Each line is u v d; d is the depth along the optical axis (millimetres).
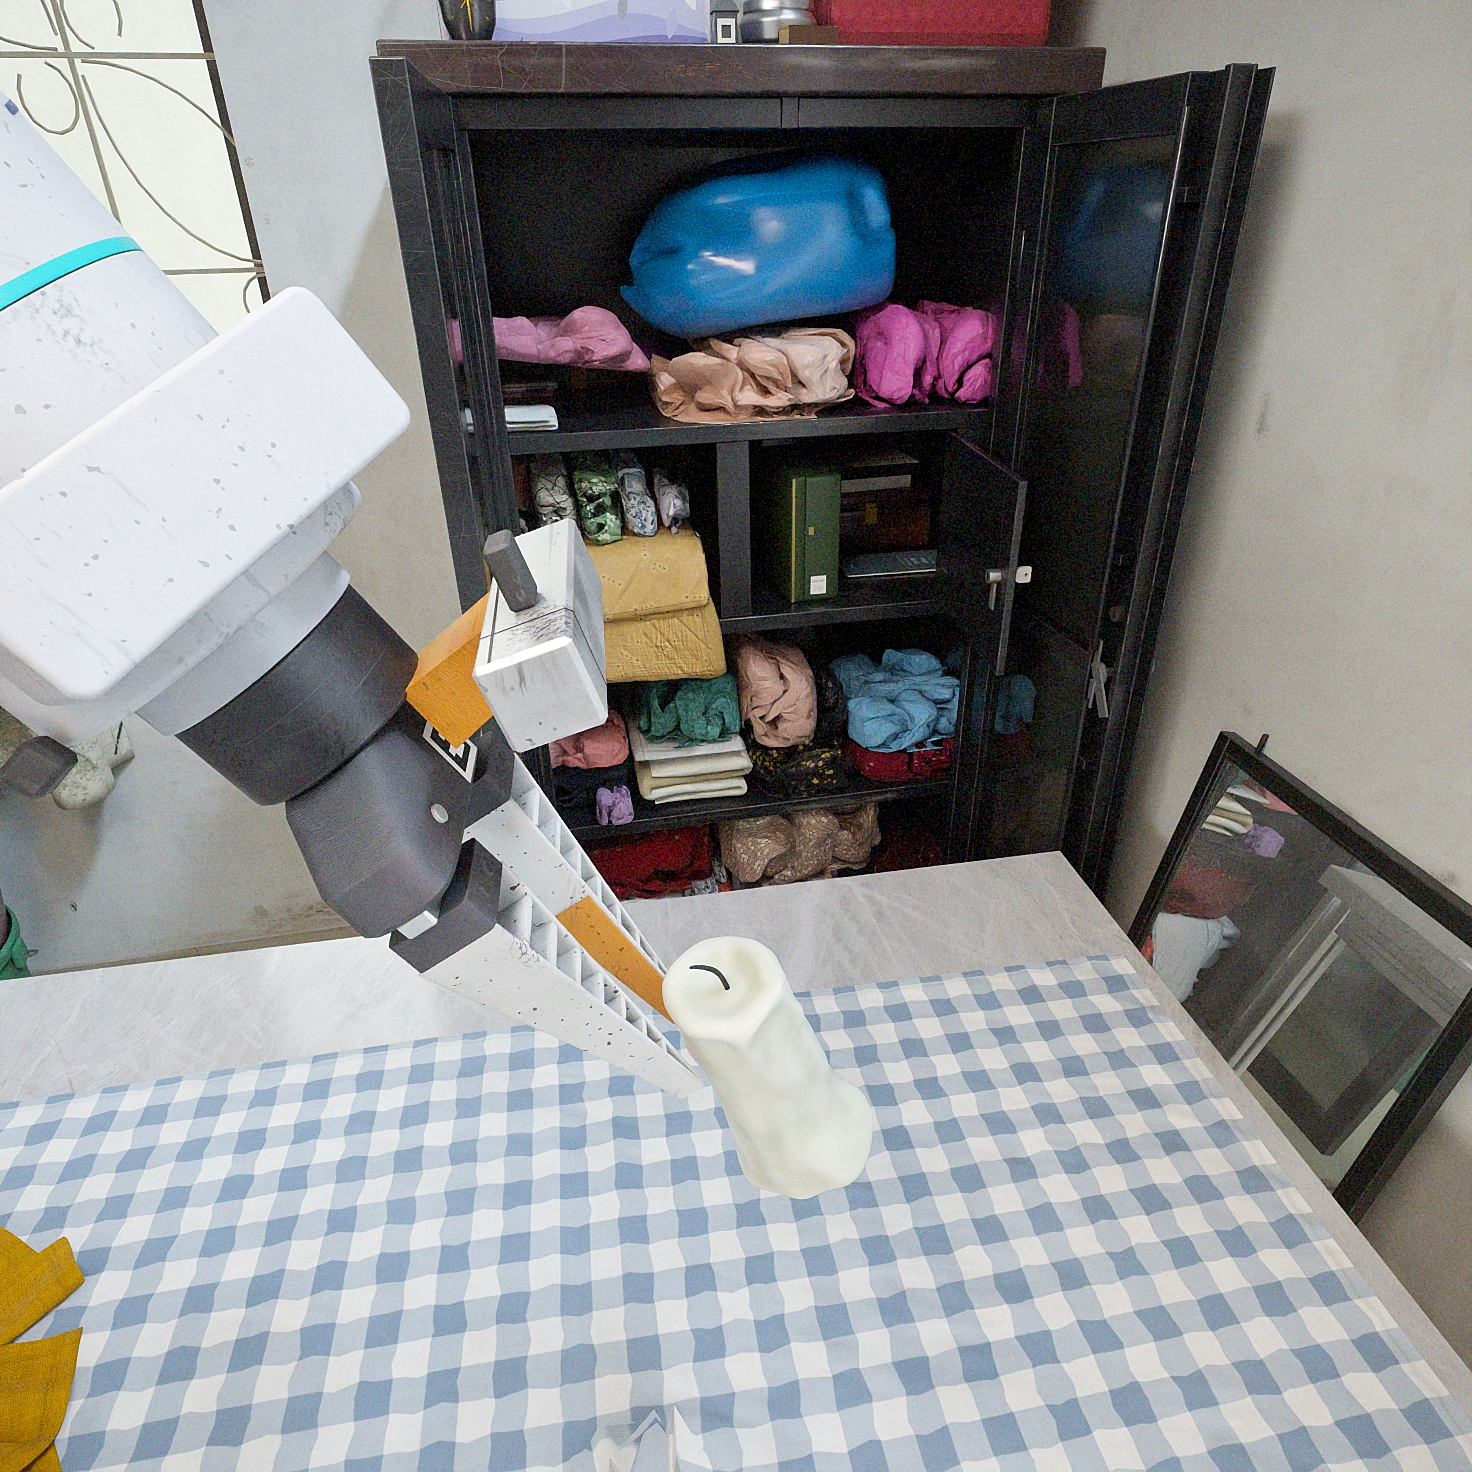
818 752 1453
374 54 1244
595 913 341
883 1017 822
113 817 1658
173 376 188
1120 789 1123
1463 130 731
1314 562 923
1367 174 818
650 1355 583
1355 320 846
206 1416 558
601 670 249
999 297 1167
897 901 959
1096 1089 752
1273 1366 572
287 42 1221
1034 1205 666
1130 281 1156
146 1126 736
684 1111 740
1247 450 995
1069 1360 577
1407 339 798
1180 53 1027
